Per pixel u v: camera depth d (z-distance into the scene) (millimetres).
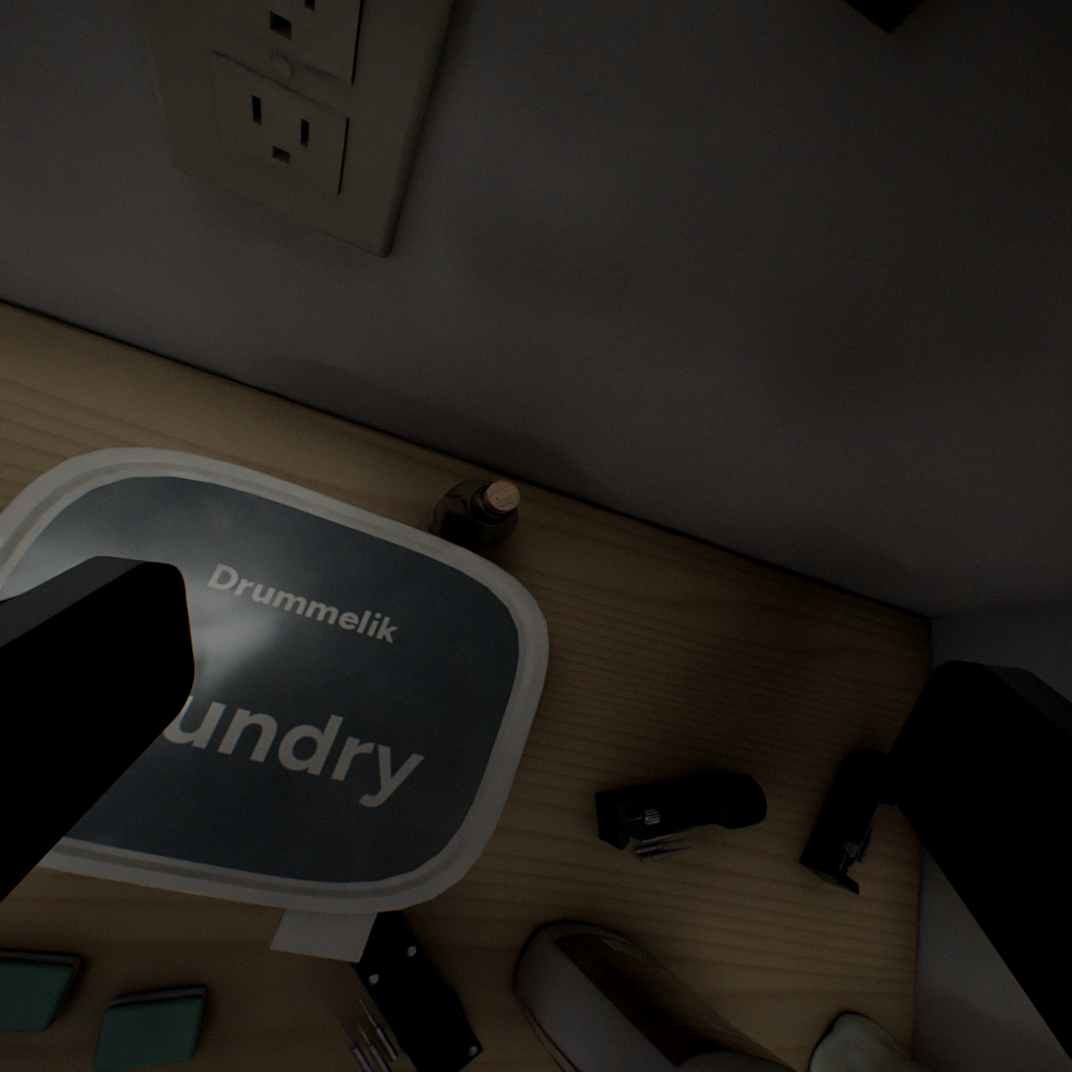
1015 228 159
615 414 292
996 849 58
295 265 234
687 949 361
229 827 195
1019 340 195
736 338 222
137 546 202
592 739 368
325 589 221
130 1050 249
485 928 323
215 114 170
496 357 266
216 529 212
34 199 229
